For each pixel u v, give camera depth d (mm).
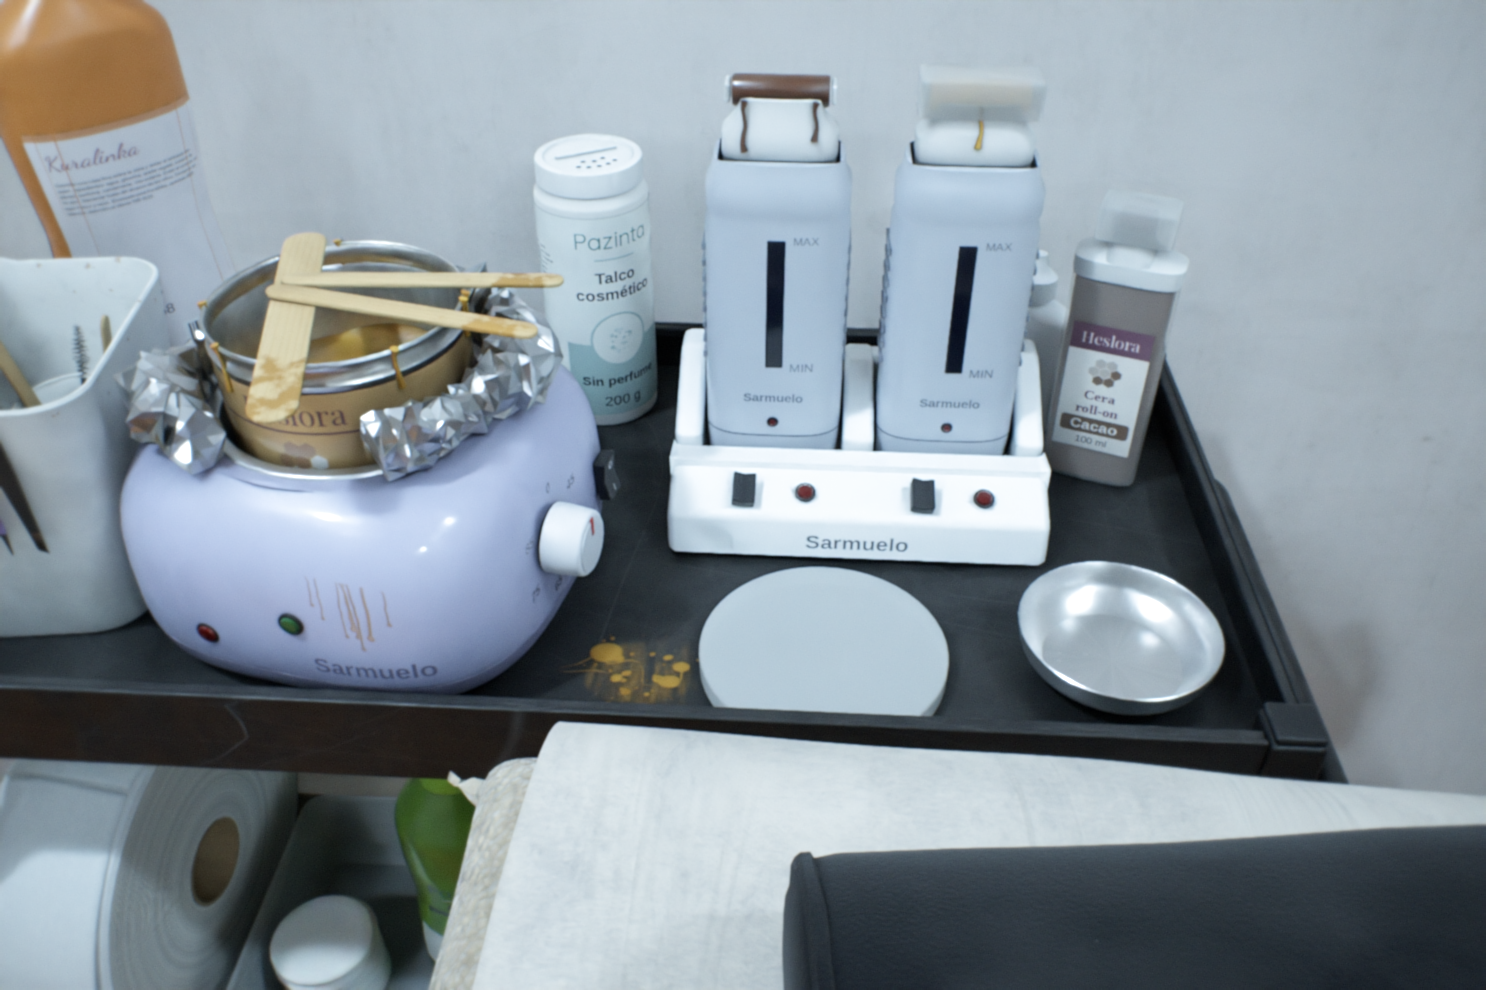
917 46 666
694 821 356
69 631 558
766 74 531
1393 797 376
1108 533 618
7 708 503
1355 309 743
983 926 237
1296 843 273
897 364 591
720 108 692
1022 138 531
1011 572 595
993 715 522
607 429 689
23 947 601
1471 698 929
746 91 530
